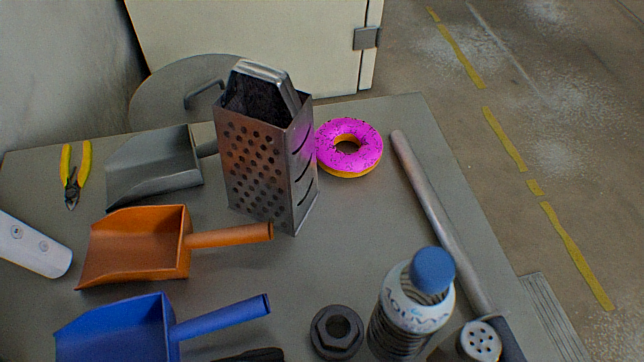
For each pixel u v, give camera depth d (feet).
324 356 1.511
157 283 1.706
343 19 5.321
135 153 2.026
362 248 1.818
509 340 1.476
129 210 1.734
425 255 1.049
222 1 4.778
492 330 1.308
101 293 1.675
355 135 2.087
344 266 1.767
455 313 1.657
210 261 1.768
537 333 1.615
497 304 1.681
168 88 3.313
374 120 2.269
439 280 1.011
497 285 1.729
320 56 5.706
